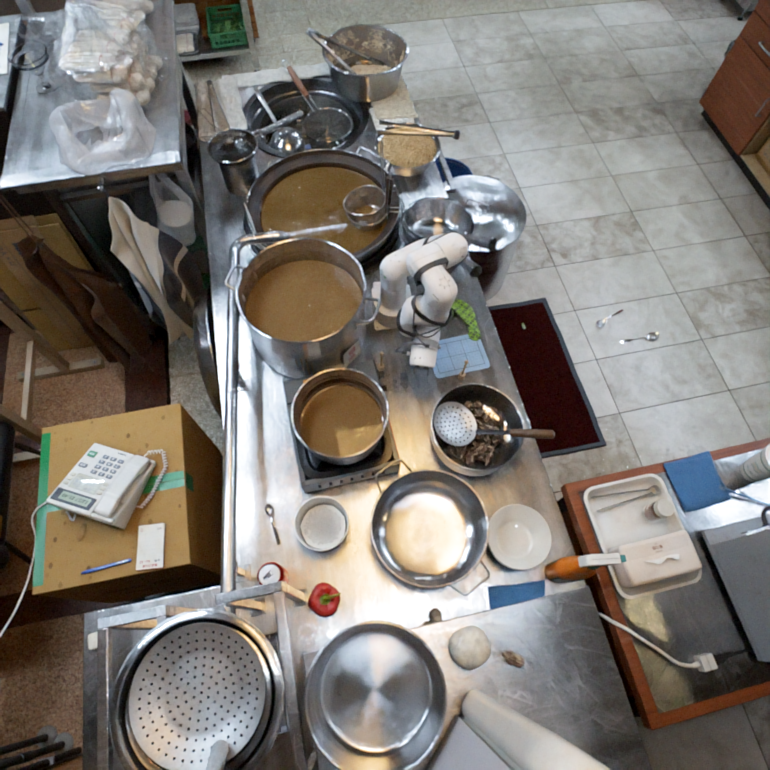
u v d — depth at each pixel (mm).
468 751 731
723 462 1509
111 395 2501
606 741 962
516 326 2704
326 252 1625
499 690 998
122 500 1423
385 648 1026
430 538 1441
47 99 1665
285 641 993
